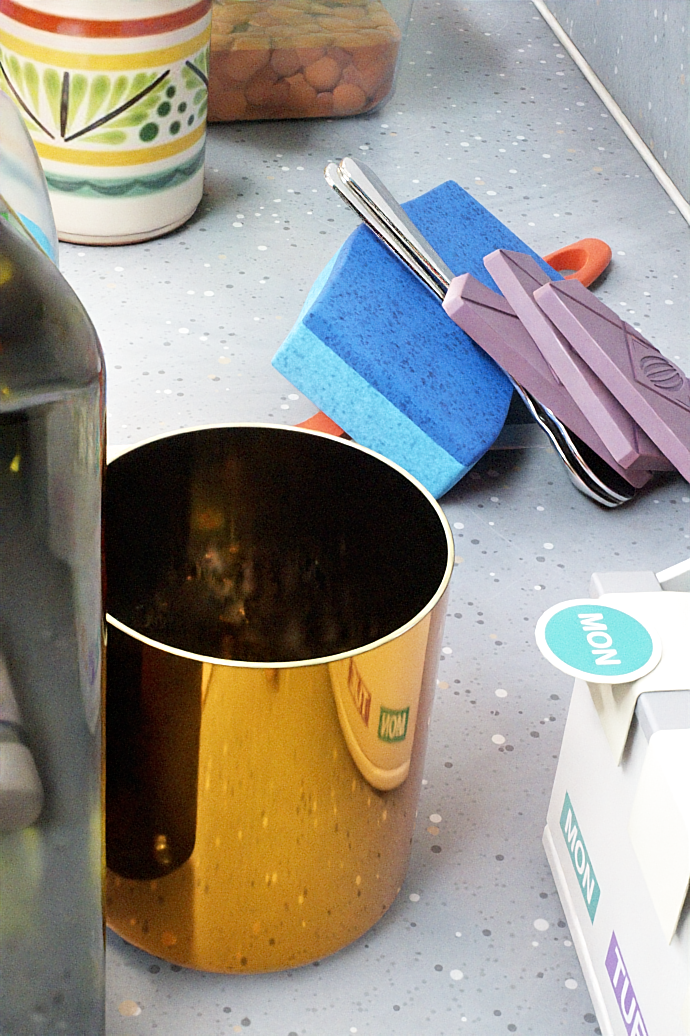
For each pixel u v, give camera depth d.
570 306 0.555
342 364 0.535
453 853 0.442
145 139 0.633
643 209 0.710
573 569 0.531
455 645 0.501
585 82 0.799
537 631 0.370
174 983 0.406
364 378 0.534
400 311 0.550
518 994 0.410
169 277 0.643
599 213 0.705
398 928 0.423
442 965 0.415
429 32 0.829
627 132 0.757
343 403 0.543
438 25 0.836
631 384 0.546
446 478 0.540
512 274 0.560
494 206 0.703
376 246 0.562
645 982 0.368
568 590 0.524
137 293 0.633
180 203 0.660
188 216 0.671
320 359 0.538
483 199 0.707
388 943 0.419
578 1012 0.408
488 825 0.450
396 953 0.417
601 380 0.550
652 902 0.362
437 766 0.465
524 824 0.451
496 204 0.704
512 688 0.490
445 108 0.768
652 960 0.363
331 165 0.558
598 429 0.542
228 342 0.613
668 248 0.687
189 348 0.608
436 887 0.433
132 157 0.635
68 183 0.639
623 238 0.690
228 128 0.738
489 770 0.465
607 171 0.733
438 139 0.744
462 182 0.716
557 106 0.777
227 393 0.589
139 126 0.629
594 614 0.376
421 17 0.842
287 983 0.408
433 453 0.537
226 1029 0.397
